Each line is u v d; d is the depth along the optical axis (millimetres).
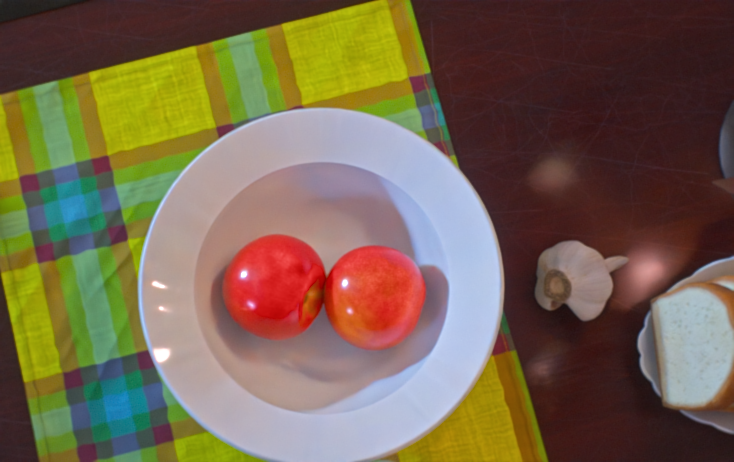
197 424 886
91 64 938
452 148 928
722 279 853
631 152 930
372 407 818
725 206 923
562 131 933
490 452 884
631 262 914
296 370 878
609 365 899
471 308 826
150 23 945
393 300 824
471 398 892
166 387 890
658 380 871
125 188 918
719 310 820
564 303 907
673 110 937
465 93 938
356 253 841
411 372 842
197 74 936
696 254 916
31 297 902
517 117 934
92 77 935
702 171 928
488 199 922
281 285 825
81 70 937
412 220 869
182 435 884
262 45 942
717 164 929
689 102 939
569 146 931
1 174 920
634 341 902
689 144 932
